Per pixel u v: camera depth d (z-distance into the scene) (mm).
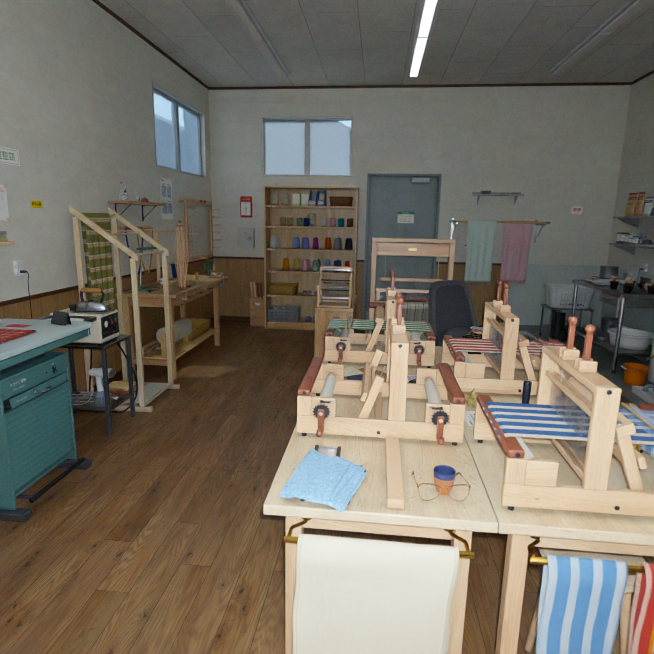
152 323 5101
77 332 2754
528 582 2048
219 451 3152
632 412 1492
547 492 1266
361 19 4190
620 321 4824
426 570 1203
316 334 4507
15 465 2426
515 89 6060
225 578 2042
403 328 1726
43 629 1776
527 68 5442
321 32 4495
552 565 1169
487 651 1716
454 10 3980
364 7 3952
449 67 5453
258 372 4784
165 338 4504
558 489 1261
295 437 1699
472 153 6264
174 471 2895
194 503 2574
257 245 6809
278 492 1356
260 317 6802
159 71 5035
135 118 4585
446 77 5833
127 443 3242
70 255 3695
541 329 6558
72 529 2344
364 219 6578
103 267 3861
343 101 6306
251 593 1963
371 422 1672
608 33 4277
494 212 6379
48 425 2663
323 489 1297
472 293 6620
